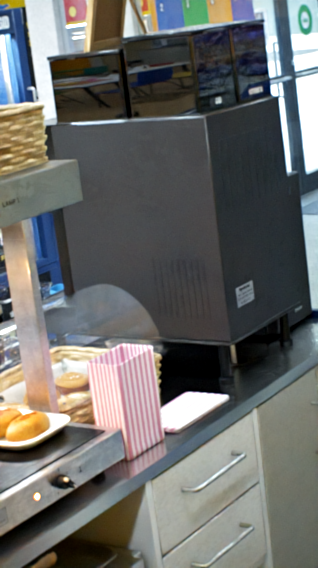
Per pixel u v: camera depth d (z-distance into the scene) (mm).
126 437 2388
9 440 2294
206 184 2653
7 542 2089
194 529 2511
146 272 2809
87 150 2810
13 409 2396
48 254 6021
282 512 2822
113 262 2855
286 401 2818
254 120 2786
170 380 2868
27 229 2331
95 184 2823
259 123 2805
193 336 2782
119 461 2403
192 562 2505
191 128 2636
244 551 2686
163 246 2762
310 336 3073
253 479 2707
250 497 2699
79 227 2884
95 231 2860
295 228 3132
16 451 2280
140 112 2711
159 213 2744
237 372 2864
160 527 2406
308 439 2918
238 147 2730
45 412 2417
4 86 5947
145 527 2391
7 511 2078
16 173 2146
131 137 2731
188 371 2919
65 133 2833
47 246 6013
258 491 2728
